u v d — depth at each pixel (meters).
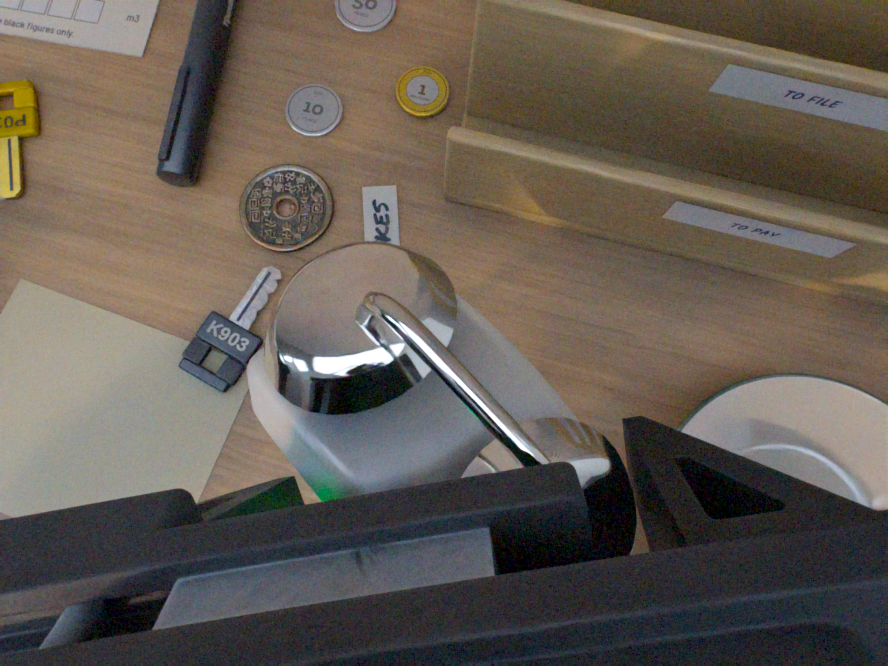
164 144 0.245
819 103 0.201
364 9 0.276
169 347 0.243
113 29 0.273
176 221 0.255
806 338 0.249
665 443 0.121
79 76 0.269
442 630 0.061
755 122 0.218
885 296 0.242
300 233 0.253
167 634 0.069
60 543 0.088
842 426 0.225
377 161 0.263
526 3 0.194
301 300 0.123
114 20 0.274
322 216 0.255
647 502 0.122
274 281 0.248
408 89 0.267
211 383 0.237
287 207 0.257
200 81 0.254
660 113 0.226
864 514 0.095
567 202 0.233
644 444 0.122
